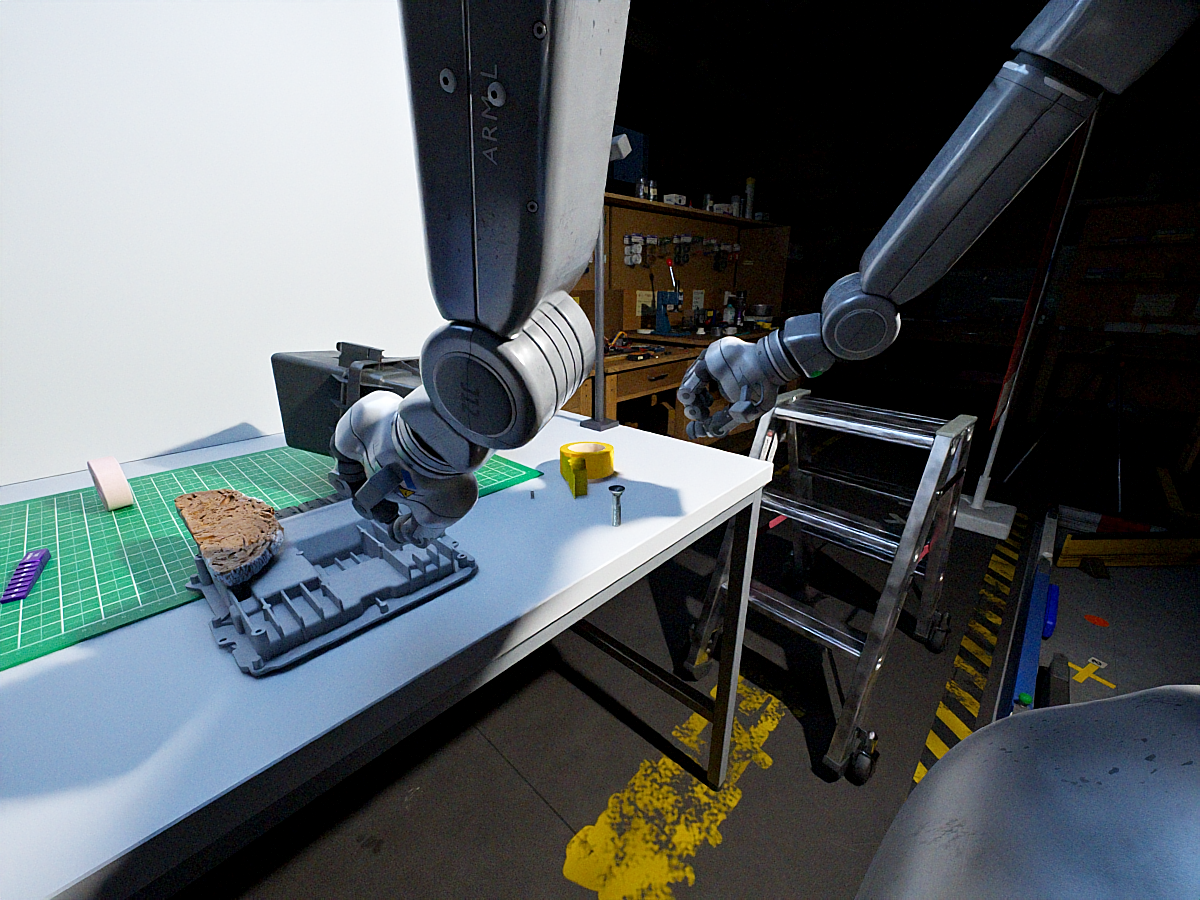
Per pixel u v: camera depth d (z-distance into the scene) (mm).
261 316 909
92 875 253
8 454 722
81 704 352
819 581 1828
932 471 1007
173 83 756
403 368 695
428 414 260
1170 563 1915
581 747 1176
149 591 474
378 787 1083
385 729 367
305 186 912
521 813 1030
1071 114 340
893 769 1124
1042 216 5327
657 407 2794
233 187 837
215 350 872
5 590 467
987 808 121
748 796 1065
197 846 288
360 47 923
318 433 668
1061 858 101
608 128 185
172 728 333
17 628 424
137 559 528
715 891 899
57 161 691
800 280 3760
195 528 469
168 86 753
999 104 352
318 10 865
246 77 816
